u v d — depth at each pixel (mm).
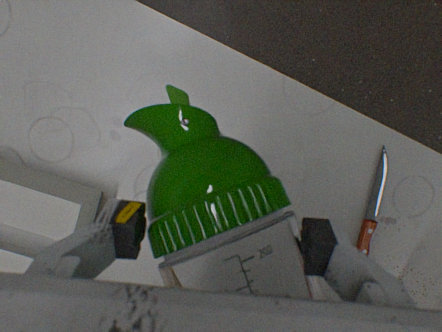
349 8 1100
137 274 434
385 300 93
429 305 459
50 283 80
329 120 413
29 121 398
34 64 388
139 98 399
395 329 76
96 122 402
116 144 407
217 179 121
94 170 411
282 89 405
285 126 412
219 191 119
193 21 1086
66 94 395
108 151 408
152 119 145
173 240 121
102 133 404
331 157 420
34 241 362
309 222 123
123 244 118
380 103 1153
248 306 79
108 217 115
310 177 423
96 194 394
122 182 414
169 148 142
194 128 142
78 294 77
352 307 82
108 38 387
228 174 123
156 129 146
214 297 80
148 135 153
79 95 396
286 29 1102
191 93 401
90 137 404
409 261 447
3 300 74
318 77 1131
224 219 116
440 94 1157
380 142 420
